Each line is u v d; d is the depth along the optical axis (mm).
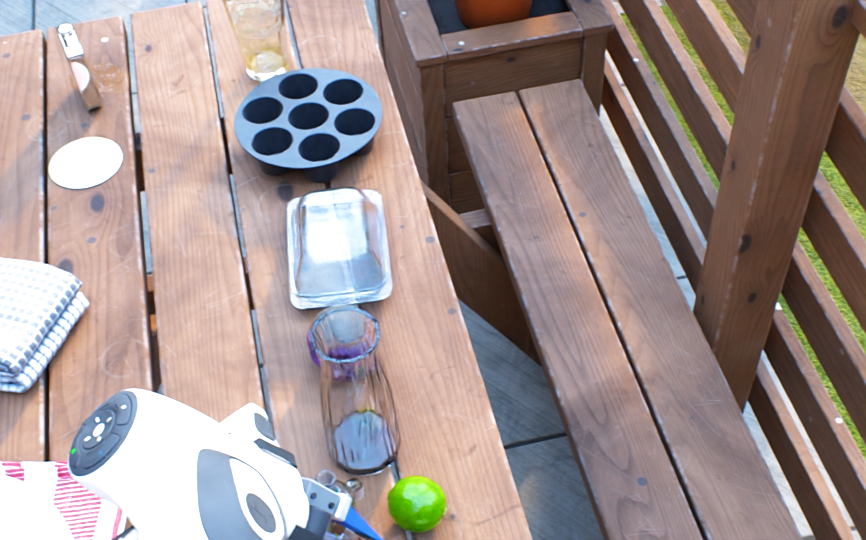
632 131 2331
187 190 1496
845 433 1665
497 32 2067
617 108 2401
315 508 917
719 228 1623
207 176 1511
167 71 1657
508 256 1799
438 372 1285
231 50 1681
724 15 2847
